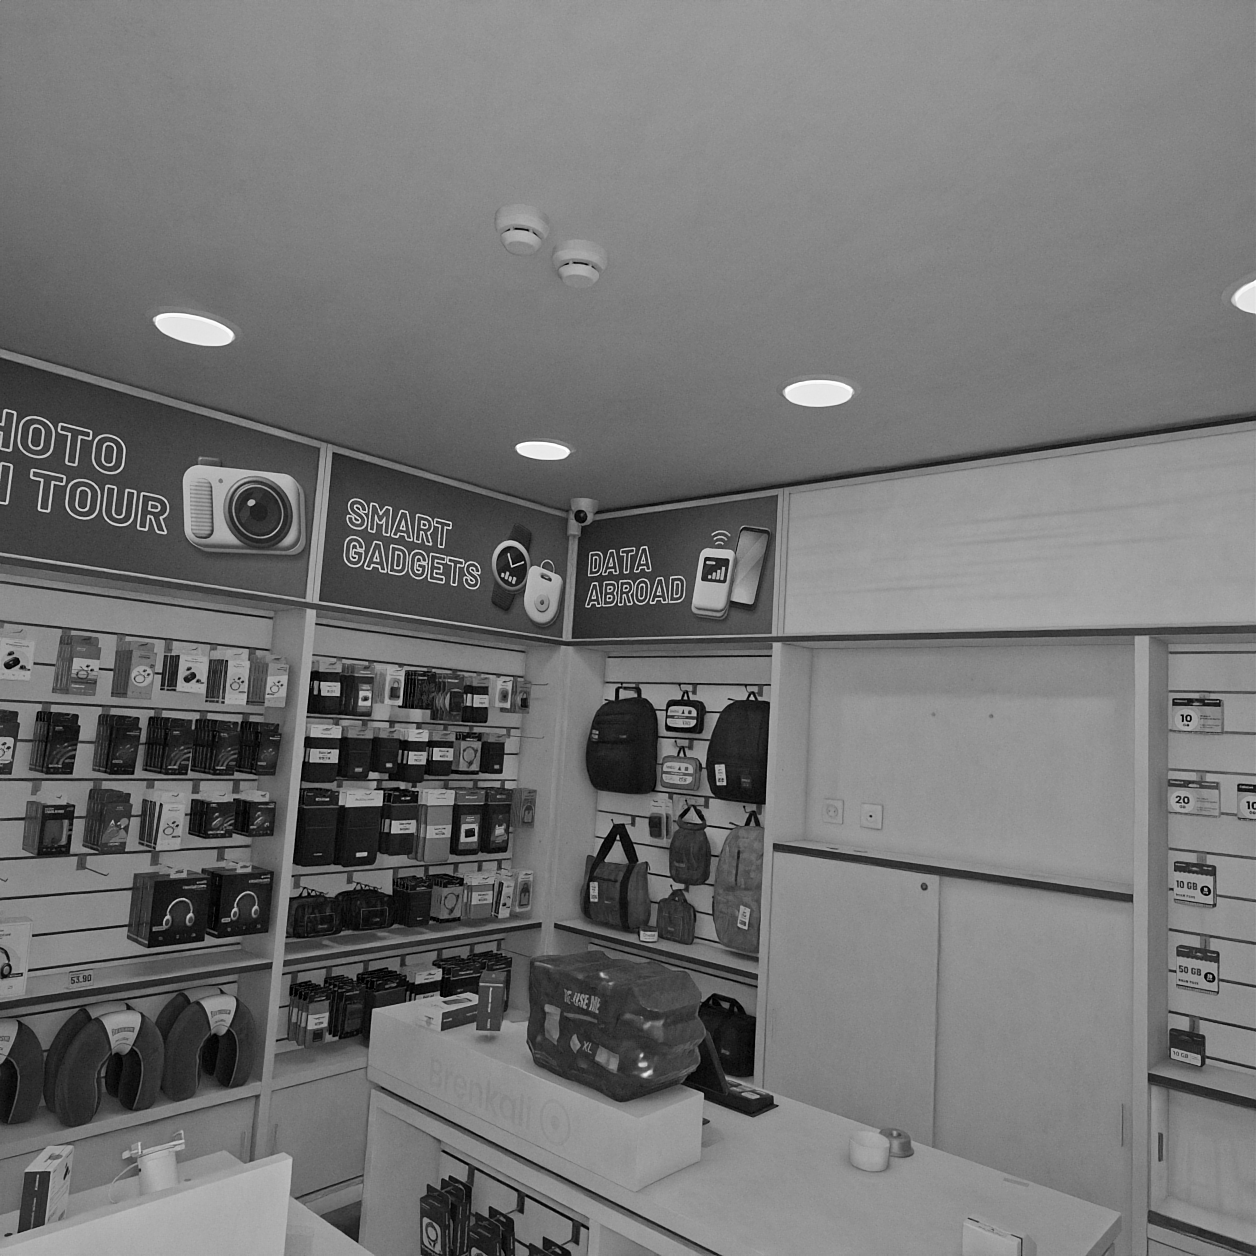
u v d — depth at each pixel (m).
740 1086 2.437
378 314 2.326
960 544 3.139
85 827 2.965
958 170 1.610
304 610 3.352
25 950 2.709
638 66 1.404
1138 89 1.390
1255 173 1.570
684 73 1.413
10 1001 2.651
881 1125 3.086
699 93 1.455
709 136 1.558
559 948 4.152
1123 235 1.780
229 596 3.136
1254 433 2.627
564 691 4.251
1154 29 1.274
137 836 3.119
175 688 3.031
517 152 1.633
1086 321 2.140
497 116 1.539
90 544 2.837
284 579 3.291
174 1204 1.249
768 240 1.873
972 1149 2.913
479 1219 2.367
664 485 3.779
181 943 2.999
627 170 1.666
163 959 3.161
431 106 1.523
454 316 2.312
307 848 3.376
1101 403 2.630
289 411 3.123
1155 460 2.783
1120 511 2.829
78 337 2.589
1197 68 1.341
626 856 4.062
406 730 3.712
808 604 3.491
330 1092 3.372
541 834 4.193
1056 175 1.608
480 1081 2.243
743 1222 1.824
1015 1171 2.826
